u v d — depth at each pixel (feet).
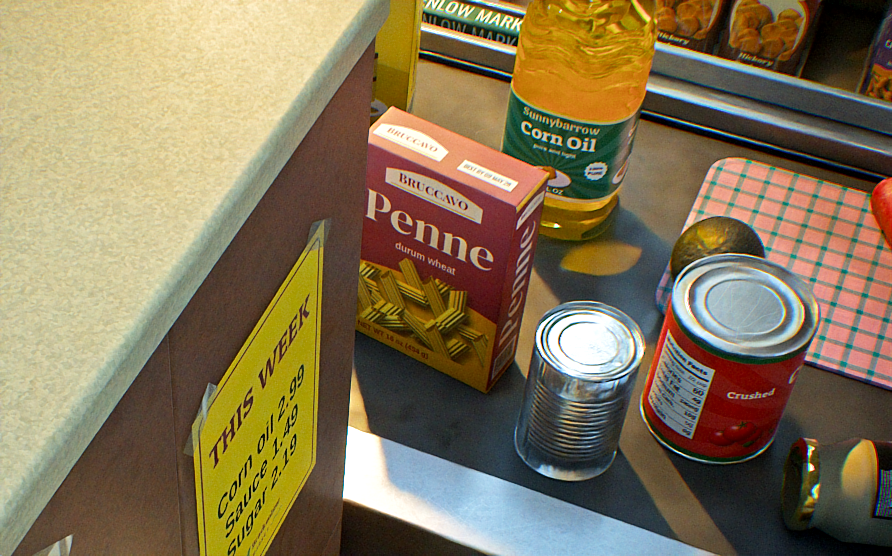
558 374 3.422
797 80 4.556
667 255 4.187
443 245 3.595
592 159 3.986
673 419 3.666
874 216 4.211
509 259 3.500
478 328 3.710
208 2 2.343
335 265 2.694
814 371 3.907
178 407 2.171
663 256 4.185
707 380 3.512
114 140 2.128
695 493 3.650
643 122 4.564
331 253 2.645
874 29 8.764
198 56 2.254
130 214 2.028
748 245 3.869
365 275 3.833
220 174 2.081
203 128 2.145
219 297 2.178
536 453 3.647
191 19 2.314
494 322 3.663
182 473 2.285
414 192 3.540
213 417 2.330
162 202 2.044
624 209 4.310
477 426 3.787
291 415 2.747
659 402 3.687
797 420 3.799
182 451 2.251
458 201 3.475
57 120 2.157
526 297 4.082
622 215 4.294
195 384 2.206
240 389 2.410
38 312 1.909
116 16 2.319
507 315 3.694
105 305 1.917
